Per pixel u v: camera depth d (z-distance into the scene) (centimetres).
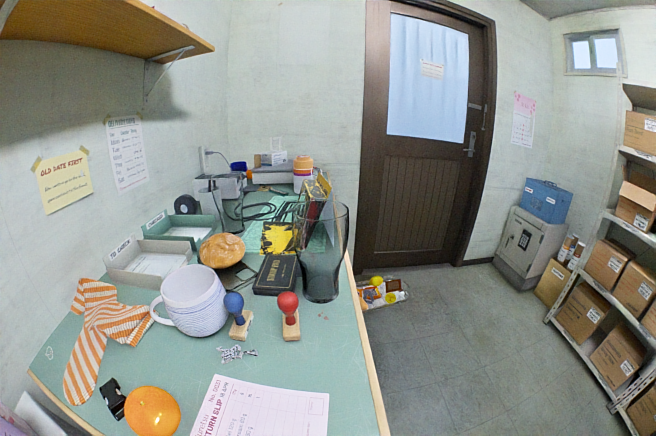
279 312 32.9
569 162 112.5
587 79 72.4
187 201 60.0
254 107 113.5
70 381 9.5
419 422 63.8
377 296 142.4
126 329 21.1
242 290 36.8
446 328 114.2
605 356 42.6
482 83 117.8
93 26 13.3
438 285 152.5
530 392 60.5
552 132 125.6
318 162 130.2
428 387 80.2
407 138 133.0
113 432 8.0
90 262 29.7
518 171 141.5
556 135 121.8
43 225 16.9
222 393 18.8
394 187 147.6
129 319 22.4
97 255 32.3
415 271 169.8
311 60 105.1
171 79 55.8
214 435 13.5
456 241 168.6
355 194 140.3
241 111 113.5
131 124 41.9
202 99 81.7
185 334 25.8
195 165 83.8
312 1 88.6
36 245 14.8
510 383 70.1
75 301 21.0
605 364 40.1
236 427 15.2
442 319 121.3
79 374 11.5
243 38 94.9
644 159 32.0
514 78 110.2
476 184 143.4
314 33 98.1
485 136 128.8
